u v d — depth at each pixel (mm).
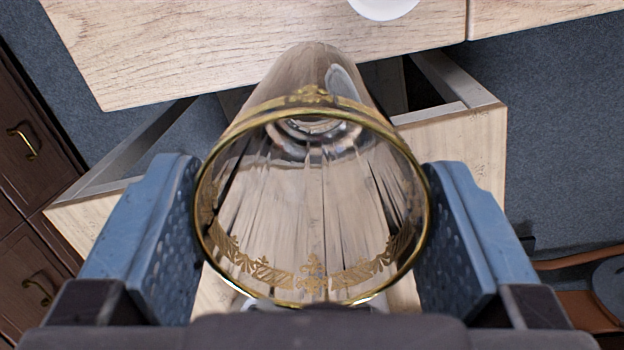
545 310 68
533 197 1343
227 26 341
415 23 334
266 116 83
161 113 679
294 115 82
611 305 1204
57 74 1145
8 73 1047
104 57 363
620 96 1120
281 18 336
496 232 83
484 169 374
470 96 375
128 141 581
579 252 1489
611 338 1473
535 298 70
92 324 63
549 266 1384
